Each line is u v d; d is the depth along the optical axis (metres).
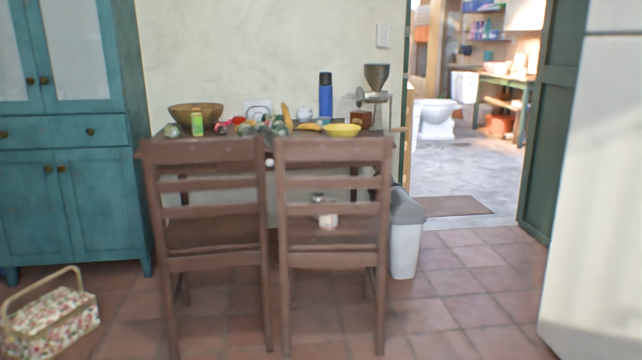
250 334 1.869
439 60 8.517
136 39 2.247
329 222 1.772
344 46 2.446
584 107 1.464
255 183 1.546
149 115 2.428
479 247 2.628
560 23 2.429
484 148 4.970
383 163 1.487
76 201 2.139
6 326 1.650
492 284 2.233
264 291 1.700
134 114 2.156
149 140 1.420
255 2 2.321
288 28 2.381
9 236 2.150
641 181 1.253
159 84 2.385
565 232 1.588
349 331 1.883
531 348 1.772
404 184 3.373
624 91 1.298
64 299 1.847
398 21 2.441
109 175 2.121
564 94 2.416
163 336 1.860
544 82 2.567
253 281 2.278
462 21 7.351
